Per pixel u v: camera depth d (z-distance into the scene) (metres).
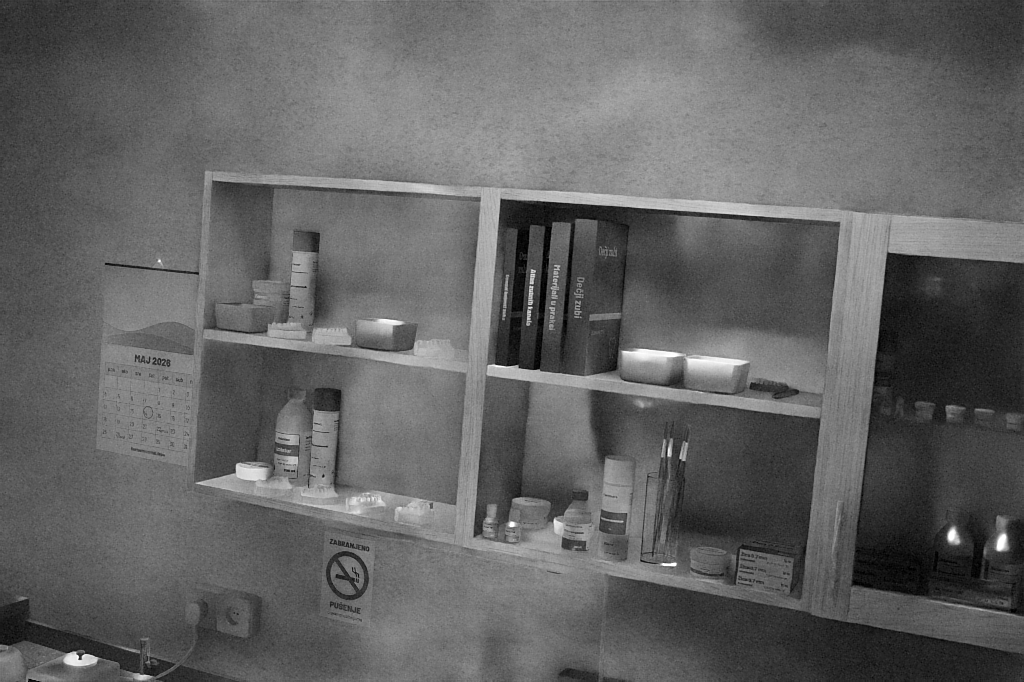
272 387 2.409
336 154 2.349
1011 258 1.638
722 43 2.031
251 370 2.384
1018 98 1.845
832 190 1.968
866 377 1.725
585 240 1.926
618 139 2.114
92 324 2.621
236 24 2.433
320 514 2.137
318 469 2.250
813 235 1.964
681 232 2.054
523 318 1.972
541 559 1.966
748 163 2.023
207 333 2.224
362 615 2.368
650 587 2.125
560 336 1.944
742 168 2.027
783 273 1.987
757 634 2.050
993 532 1.869
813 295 1.968
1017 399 1.847
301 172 2.383
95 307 2.615
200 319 2.226
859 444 1.733
